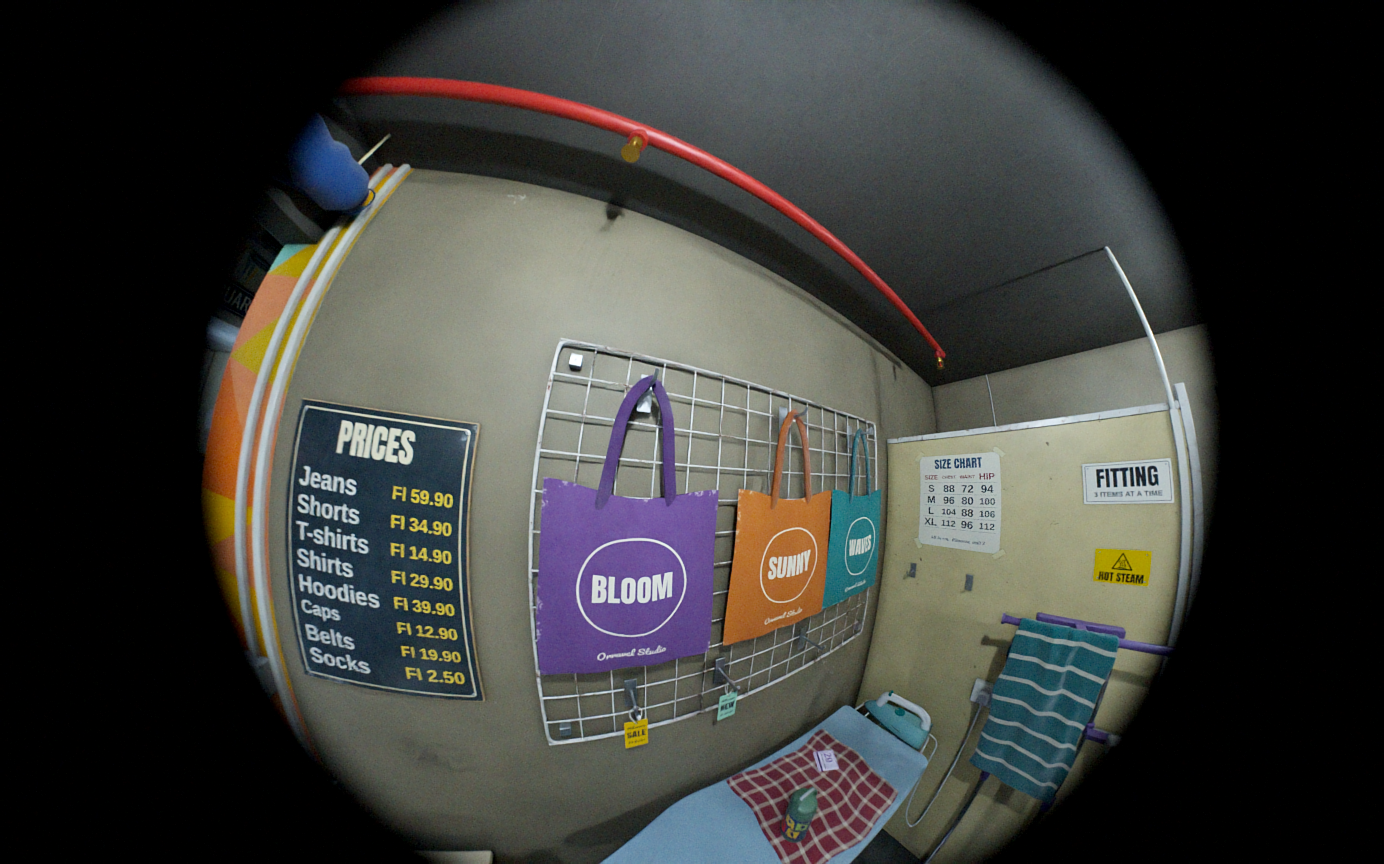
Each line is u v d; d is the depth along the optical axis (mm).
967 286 590
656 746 393
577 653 316
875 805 254
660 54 184
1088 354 574
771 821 267
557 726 315
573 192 460
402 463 275
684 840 223
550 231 436
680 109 287
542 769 266
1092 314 405
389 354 274
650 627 375
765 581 498
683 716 425
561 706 331
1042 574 376
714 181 454
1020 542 459
